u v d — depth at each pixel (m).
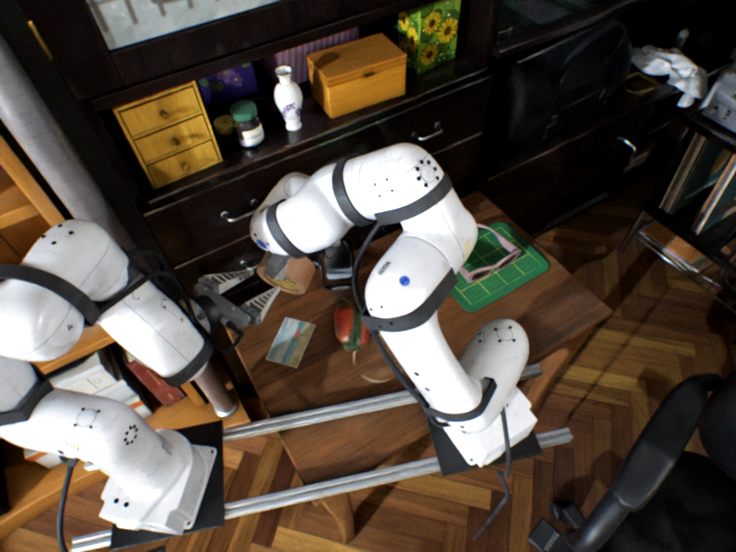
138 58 0.697
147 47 0.694
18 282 0.480
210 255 1.028
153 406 1.449
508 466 0.708
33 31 0.608
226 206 0.962
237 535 1.298
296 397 0.936
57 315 0.481
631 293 1.727
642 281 1.757
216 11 0.716
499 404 0.613
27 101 0.622
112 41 0.671
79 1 0.616
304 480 0.843
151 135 0.807
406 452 1.416
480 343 0.651
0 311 0.464
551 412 1.474
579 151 1.573
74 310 0.502
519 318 1.027
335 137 0.992
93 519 1.334
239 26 0.742
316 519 1.316
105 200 0.787
